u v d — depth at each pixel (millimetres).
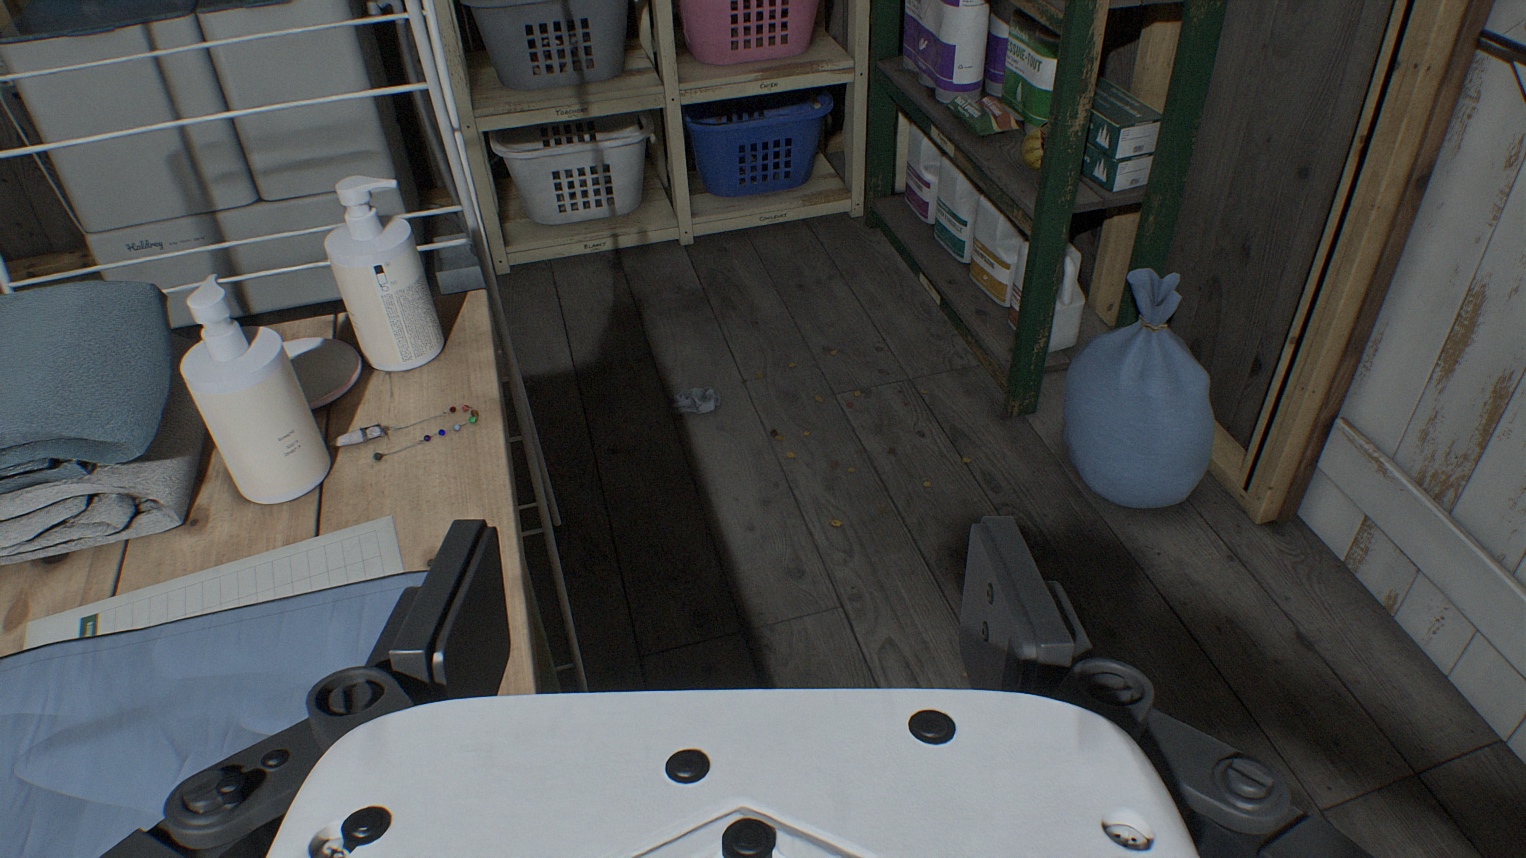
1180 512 2021
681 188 2788
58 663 702
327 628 728
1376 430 1740
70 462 762
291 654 710
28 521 773
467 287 2730
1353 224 1594
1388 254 1593
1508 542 1504
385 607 742
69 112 2190
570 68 2582
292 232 1310
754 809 107
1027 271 2040
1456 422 1565
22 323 844
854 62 2709
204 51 2221
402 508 827
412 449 884
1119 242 2308
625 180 2803
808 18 2680
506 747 114
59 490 762
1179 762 140
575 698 121
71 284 888
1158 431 1874
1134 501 1978
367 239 905
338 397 944
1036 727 118
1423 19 1369
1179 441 1879
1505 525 1505
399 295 925
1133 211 2263
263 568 777
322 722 136
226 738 655
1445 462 1602
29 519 774
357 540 798
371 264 895
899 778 110
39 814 611
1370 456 1740
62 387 770
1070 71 1755
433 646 150
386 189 2521
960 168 2494
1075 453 2043
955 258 2614
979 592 180
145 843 125
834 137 3354
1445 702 1653
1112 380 1907
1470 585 1570
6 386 774
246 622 733
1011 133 2253
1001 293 2411
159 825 130
